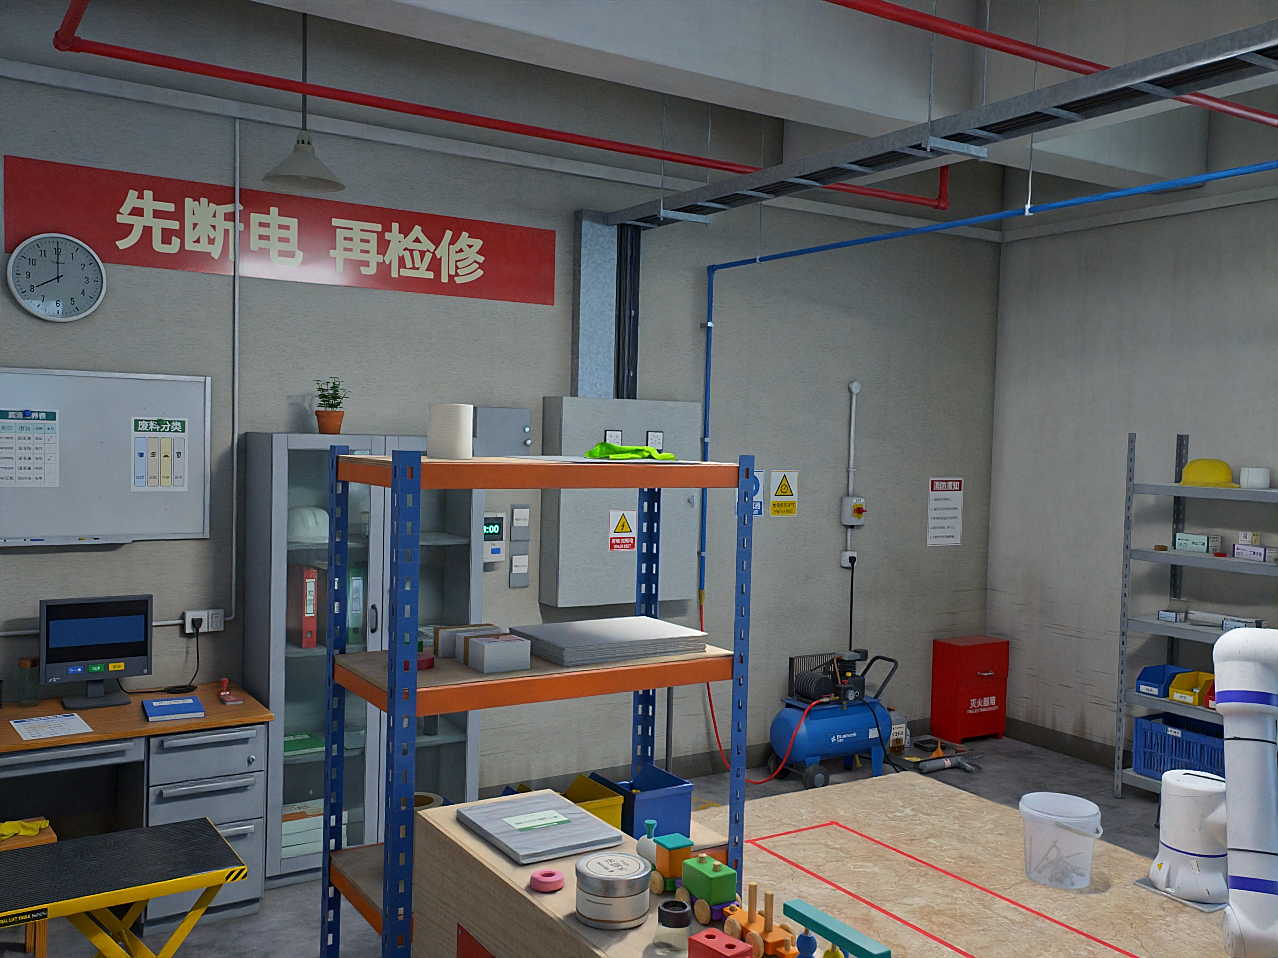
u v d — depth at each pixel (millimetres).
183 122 4640
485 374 5395
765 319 6268
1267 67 3081
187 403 4687
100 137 4485
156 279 4614
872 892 2908
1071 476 6802
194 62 3978
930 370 6962
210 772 4207
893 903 2844
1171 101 4612
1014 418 7147
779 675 6451
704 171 6001
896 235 4857
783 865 3069
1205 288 6116
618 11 4167
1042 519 6974
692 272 5994
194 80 4654
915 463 6936
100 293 4475
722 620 6217
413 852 2263
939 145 3840
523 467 2188
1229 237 6010
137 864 3159
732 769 2492
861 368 6663
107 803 4589
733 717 2486
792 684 6138
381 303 5109
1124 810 5855
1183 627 5770
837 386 6571
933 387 6984
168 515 4671
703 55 4374
